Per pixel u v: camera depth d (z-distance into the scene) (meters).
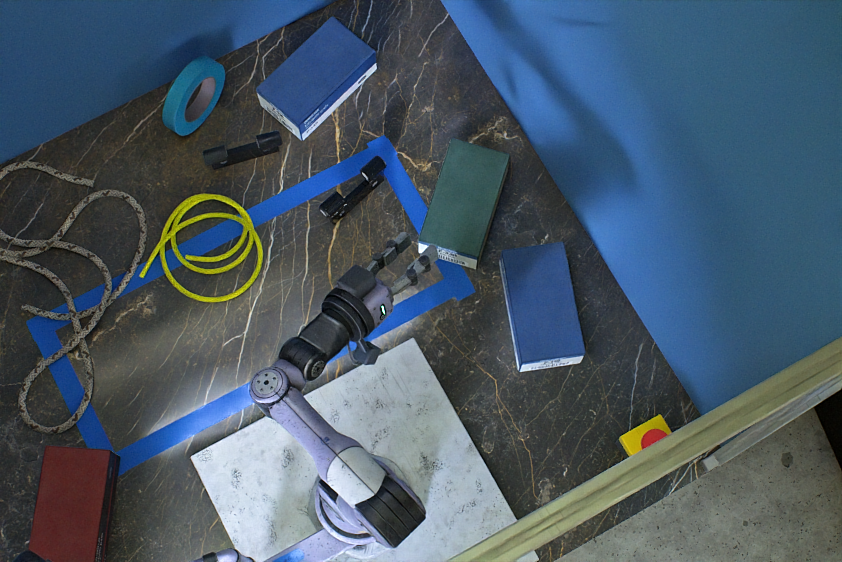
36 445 1.767
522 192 1.886
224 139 1.913
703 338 1.608
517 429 1.774
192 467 1.758
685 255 1.521
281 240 1.862
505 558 0.732
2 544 1.725
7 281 1.843
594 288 1.838
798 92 1.067
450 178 1.827
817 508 2.484
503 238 1.863
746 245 1.332
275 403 1.356
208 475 1.743
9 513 1.738
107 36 1.745
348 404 1.774
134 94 1.923
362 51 1.892
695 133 1.313
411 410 1.771
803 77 1.047
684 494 2.493
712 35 1.165
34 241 1.842
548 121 1.771
